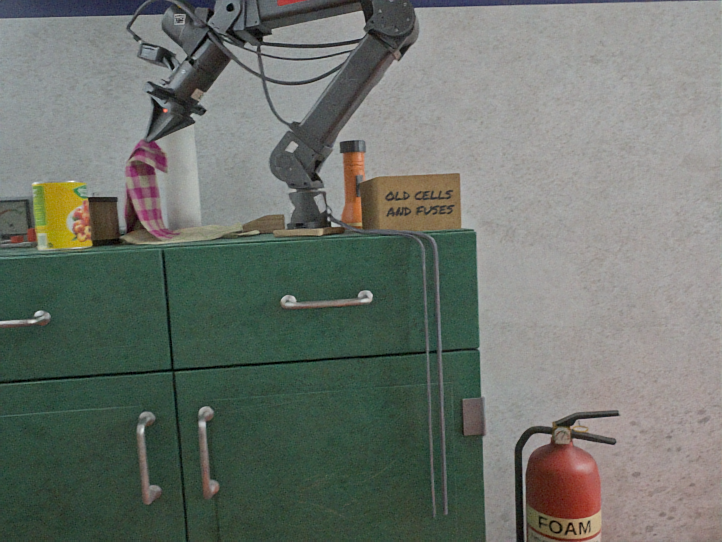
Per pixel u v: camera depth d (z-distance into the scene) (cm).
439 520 90.9
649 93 131.7
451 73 127.7
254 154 126.0
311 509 89.0
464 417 89.5
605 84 130.7
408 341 87.8
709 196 135.2
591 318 135.8
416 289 87.1
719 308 138.1
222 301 85.0
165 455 86.5
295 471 88.2
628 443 139.7
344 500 89.3
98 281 83.3
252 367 86.3
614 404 138.4
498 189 131.0
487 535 139.0
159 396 85.6
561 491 118.2
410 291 87.1
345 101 90.3
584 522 118.5
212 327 85.2
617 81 130.8
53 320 83.3
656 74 131.4
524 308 134.3
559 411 137.4
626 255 135.0
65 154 122.8
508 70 128.6
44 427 84.6
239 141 125.5
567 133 131.1
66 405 84.6
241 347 85.9
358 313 86.8
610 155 132.4
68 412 84.6
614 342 136.9
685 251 136.1
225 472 87.4
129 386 85.1
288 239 86.9
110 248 86.4
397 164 128.7
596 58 129.9
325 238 87.3
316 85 125.6
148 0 95.3
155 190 101.9
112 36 121.3
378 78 91.8
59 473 85.4
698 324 138.1
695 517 143.0
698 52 131.7
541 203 132.2
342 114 90.9
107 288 83.5
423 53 126.8
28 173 122.6
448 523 91.1
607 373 137.5
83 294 83.3
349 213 116.5
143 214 97.6
